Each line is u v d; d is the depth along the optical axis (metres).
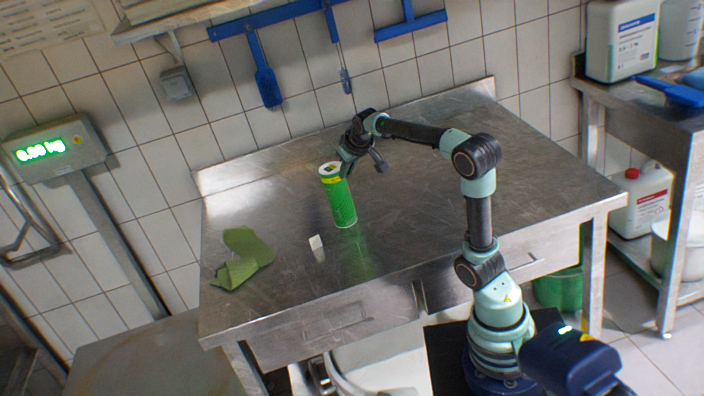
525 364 0.501
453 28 1.681
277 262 1.356
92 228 1.752
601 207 1.258
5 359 1.831
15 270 1.766
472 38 1.712
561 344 0.482
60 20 1.420
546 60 1.814
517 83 1.834
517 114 1.899
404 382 1.688
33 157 1.506
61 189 1.660
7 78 1.464
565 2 1.721
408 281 1.287
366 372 1.757
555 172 1.391
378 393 1.619
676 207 1.587
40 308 1.863
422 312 1.921
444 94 1.766
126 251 1.772
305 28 1.577
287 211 1.554
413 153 1.663
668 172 1.962
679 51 1.730
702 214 1.837
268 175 1.772
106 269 1.843
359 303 1.305
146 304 1.884
